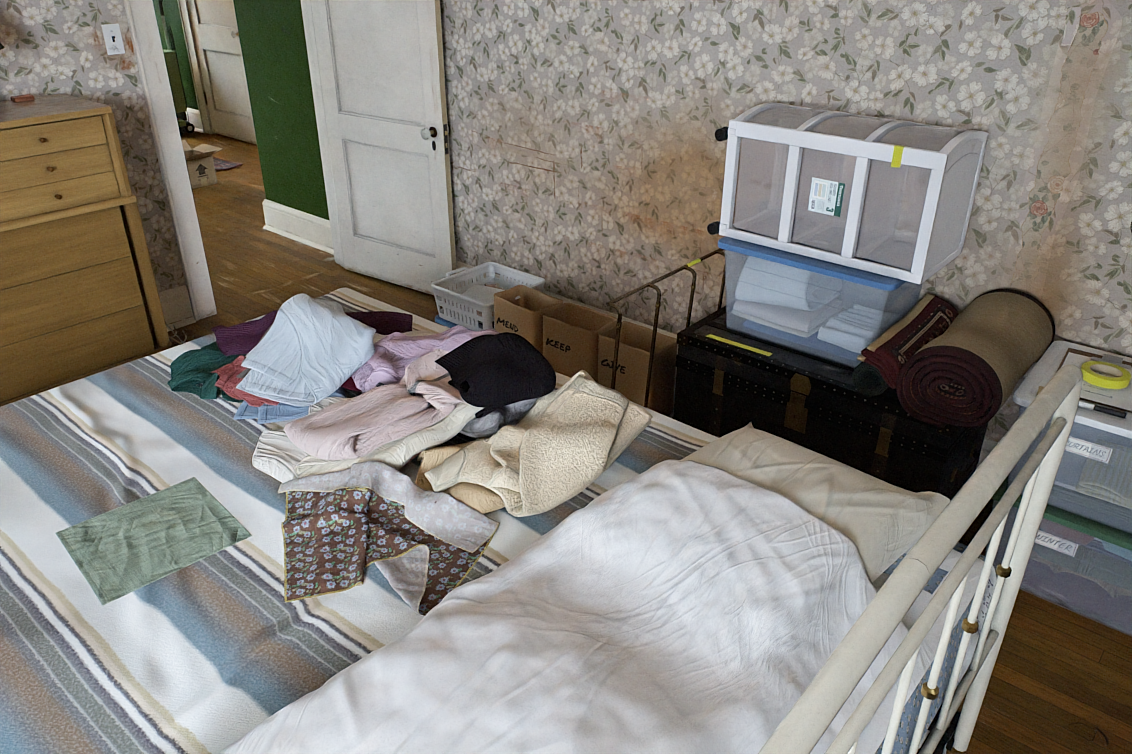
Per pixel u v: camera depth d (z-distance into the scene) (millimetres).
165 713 1310
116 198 3306
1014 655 2283
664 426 2065
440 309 3970
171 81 7555
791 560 1396
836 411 2591
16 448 1963
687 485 1556
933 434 2415
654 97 3268
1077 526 2287
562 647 1218
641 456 1942
